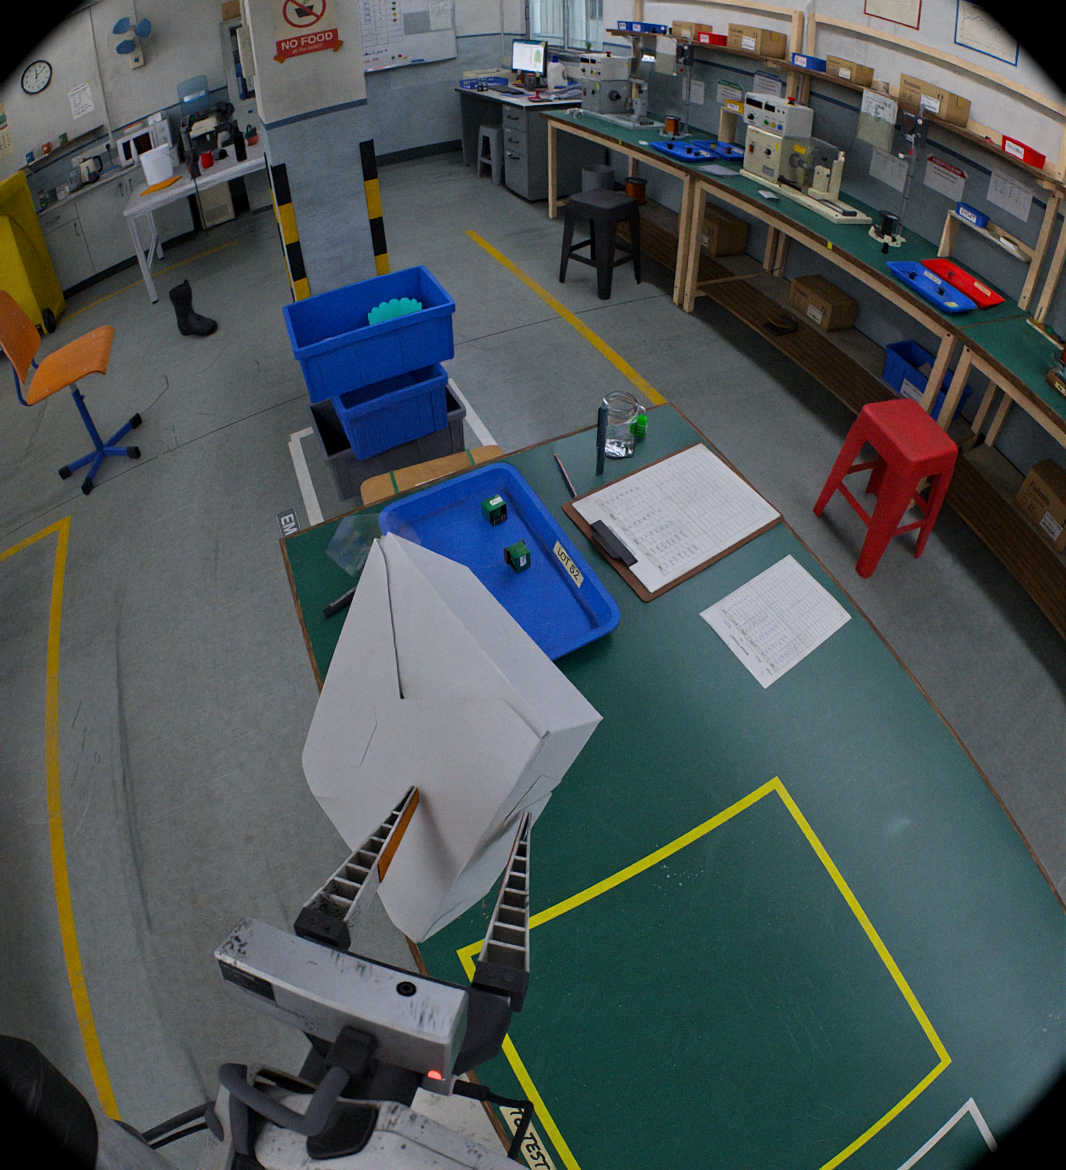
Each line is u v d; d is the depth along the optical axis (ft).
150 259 11.635
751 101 6.959
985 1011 1.694
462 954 2.098
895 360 7.604
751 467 7.383
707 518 3.390
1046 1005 1.615
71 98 10.062
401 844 1.293
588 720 1.185
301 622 3.044
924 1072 1.600
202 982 3.928
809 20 6.348
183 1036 3.610
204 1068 3.466
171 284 12.114
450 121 16.452
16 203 9.161
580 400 8.218
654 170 12.035
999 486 6.660
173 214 13.192
